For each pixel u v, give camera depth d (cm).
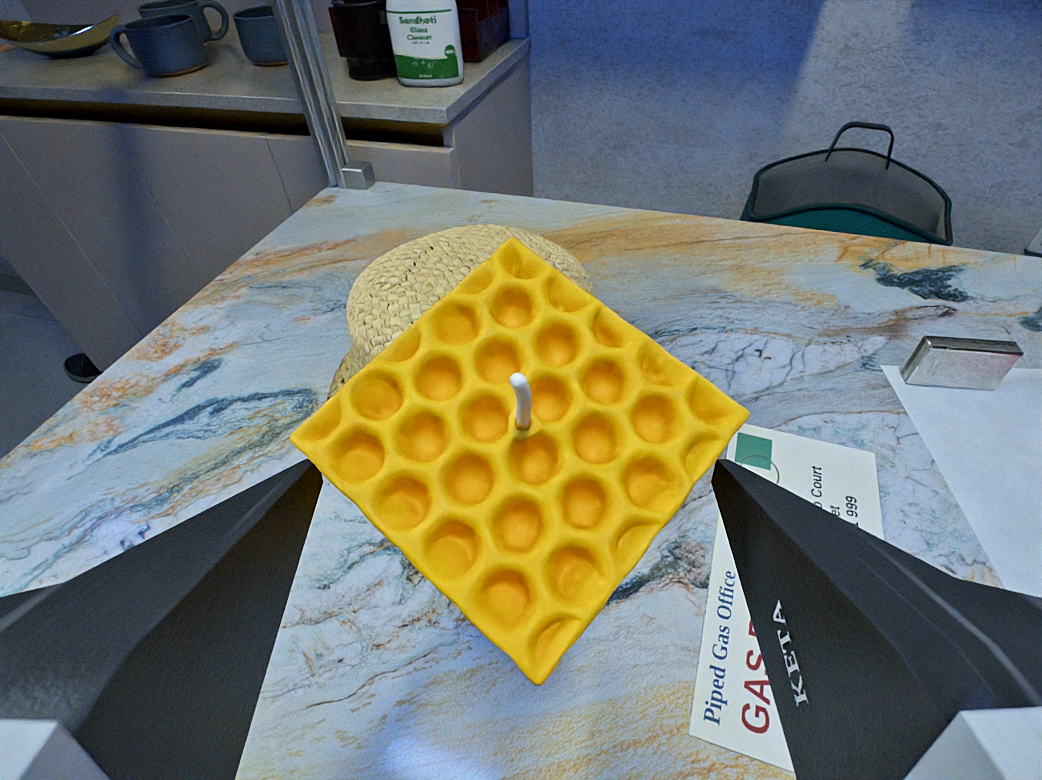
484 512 8.7
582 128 100.3
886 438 37.9
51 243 111.5
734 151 95.4
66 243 110.0
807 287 50.9
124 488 36.8
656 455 9.2
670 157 99.4
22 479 37.5
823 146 90.6
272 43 80.6
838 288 50.7
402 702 27.0
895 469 36.0
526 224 60.8
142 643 5.5
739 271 53.1
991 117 80.6
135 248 104.5
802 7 78.2
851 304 48.9
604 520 8.9
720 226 59.4
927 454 36.8
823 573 6.9
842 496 34.4
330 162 67.3
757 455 36.9
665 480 9.4
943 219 76.5
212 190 87.8
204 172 85.6
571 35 89.8
